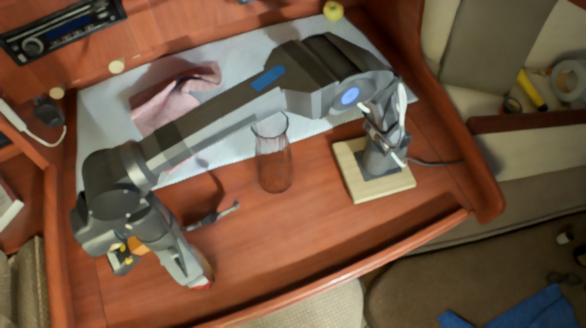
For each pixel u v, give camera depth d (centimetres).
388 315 85.0
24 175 67.0
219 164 71.6
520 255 90.7
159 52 90.2
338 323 69.2
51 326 46.7
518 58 67.4
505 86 74.7
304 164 71.3
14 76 48.3
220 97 30.4
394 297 87.6
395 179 67.2
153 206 34.3
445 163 70.0
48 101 58.2
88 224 30.1
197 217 65.3
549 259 88.6
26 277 52.9
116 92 85.1
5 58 44.8
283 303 54.1
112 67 59.4
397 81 38.1
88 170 27.3
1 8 38.8
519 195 87.5
